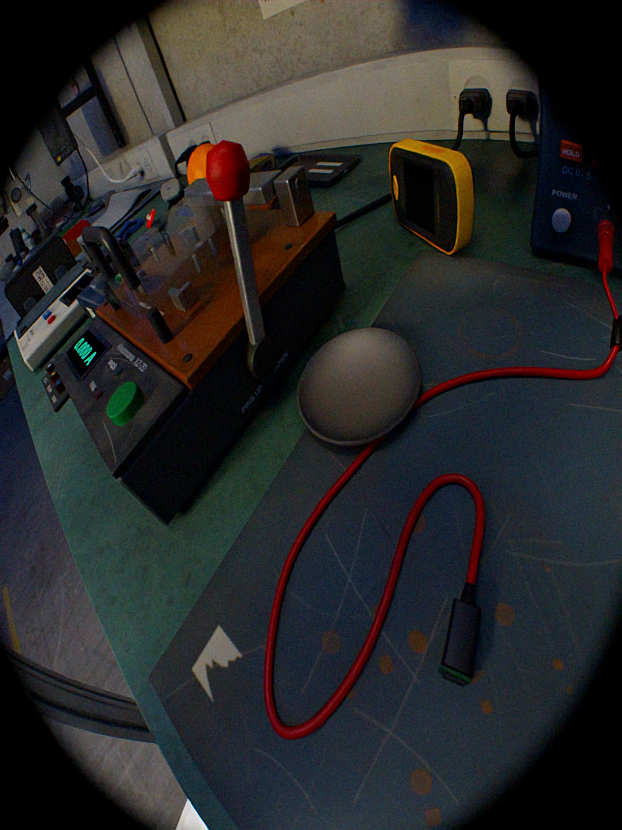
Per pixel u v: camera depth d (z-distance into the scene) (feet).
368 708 0.383
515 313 0.644
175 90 2.274
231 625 0.496
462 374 0.608
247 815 0.352
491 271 0.736
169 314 0.725
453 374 0.615
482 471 0.497
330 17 1.352
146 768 2.516
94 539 0.698
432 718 0.355
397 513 0.508
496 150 1.098
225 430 0.672
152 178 2.923
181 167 2.558
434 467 0.528
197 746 0.413
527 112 0.914
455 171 0.676
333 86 1.419
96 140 3.536
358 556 0.492
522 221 0.817
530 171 0.950
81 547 0.698
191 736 0.422
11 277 3.255
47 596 3.938
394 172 0.890
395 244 0.939
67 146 2.562
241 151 0.470
